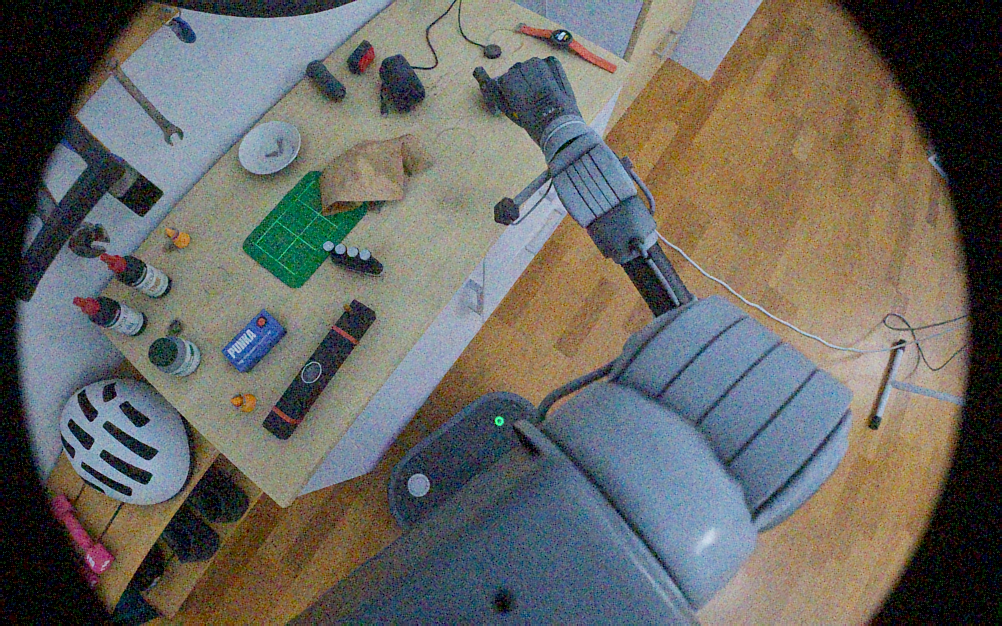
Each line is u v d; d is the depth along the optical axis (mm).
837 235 1348
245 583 1028
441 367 987
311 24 686
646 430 164
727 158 1405
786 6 1658
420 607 125
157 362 532
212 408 577
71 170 476
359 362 601
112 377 737
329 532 1072
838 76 1555
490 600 126
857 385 1215
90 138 180
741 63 1530
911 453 1163
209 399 580
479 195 675
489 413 926
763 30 1594
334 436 575
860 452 1163
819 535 1099
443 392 1174
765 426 160
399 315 621
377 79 729
